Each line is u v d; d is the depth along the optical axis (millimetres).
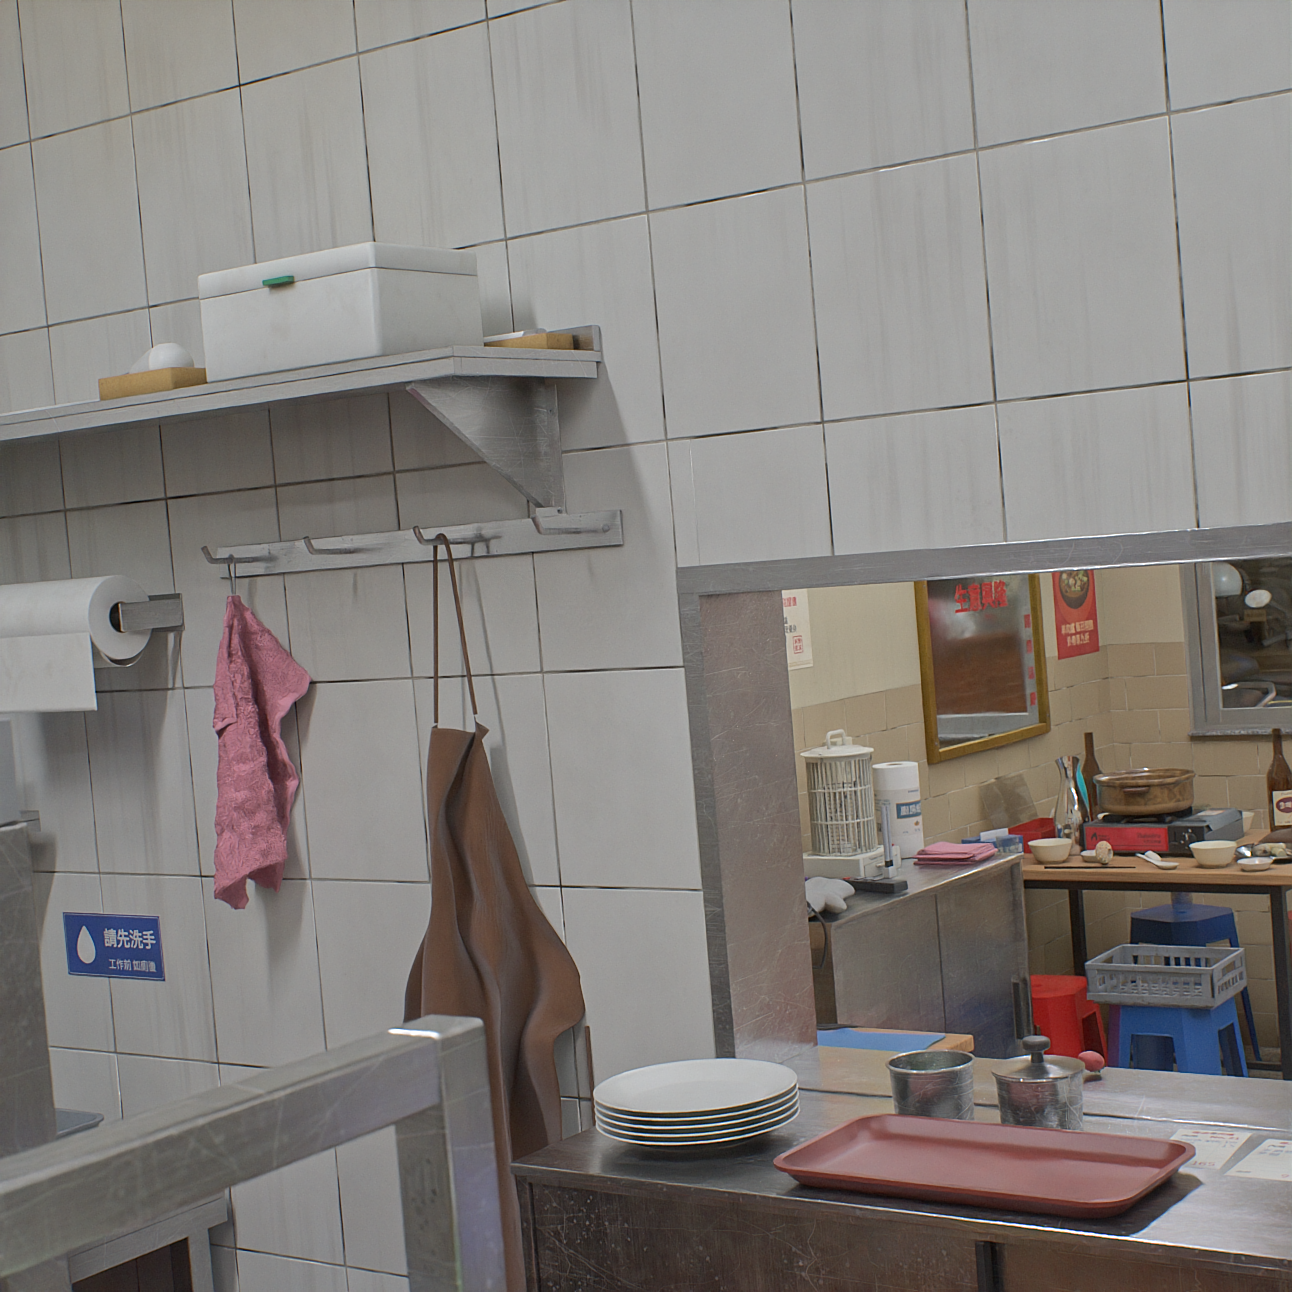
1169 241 2110
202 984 2973
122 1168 625
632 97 2450
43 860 3140
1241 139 2061
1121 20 2118
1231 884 5479
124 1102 3085
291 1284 2923
